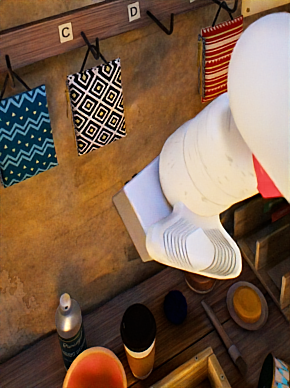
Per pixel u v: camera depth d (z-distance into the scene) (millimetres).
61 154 634
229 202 303
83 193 683
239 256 328
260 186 268
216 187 291
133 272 812
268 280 777
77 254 729
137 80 657
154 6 604
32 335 739
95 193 694
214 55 609
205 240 325
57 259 708
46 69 577
